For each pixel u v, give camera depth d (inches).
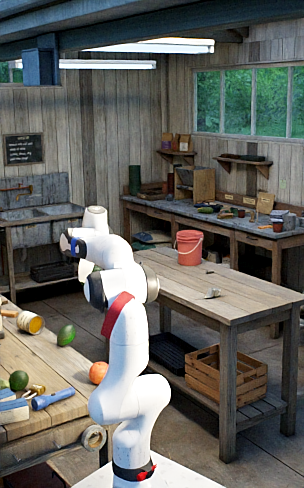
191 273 146.97
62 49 28.15
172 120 259.78
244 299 127.98
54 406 82.45
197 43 118.61
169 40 114.96
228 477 122.54
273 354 179.16
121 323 65.42
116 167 253.27
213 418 144.59
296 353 132.53
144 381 69.49
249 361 139.15
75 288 243.19
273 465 126.18
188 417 145.39
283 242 184.50
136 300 68.50
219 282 139.66
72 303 225.85
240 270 236.18
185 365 141.48
